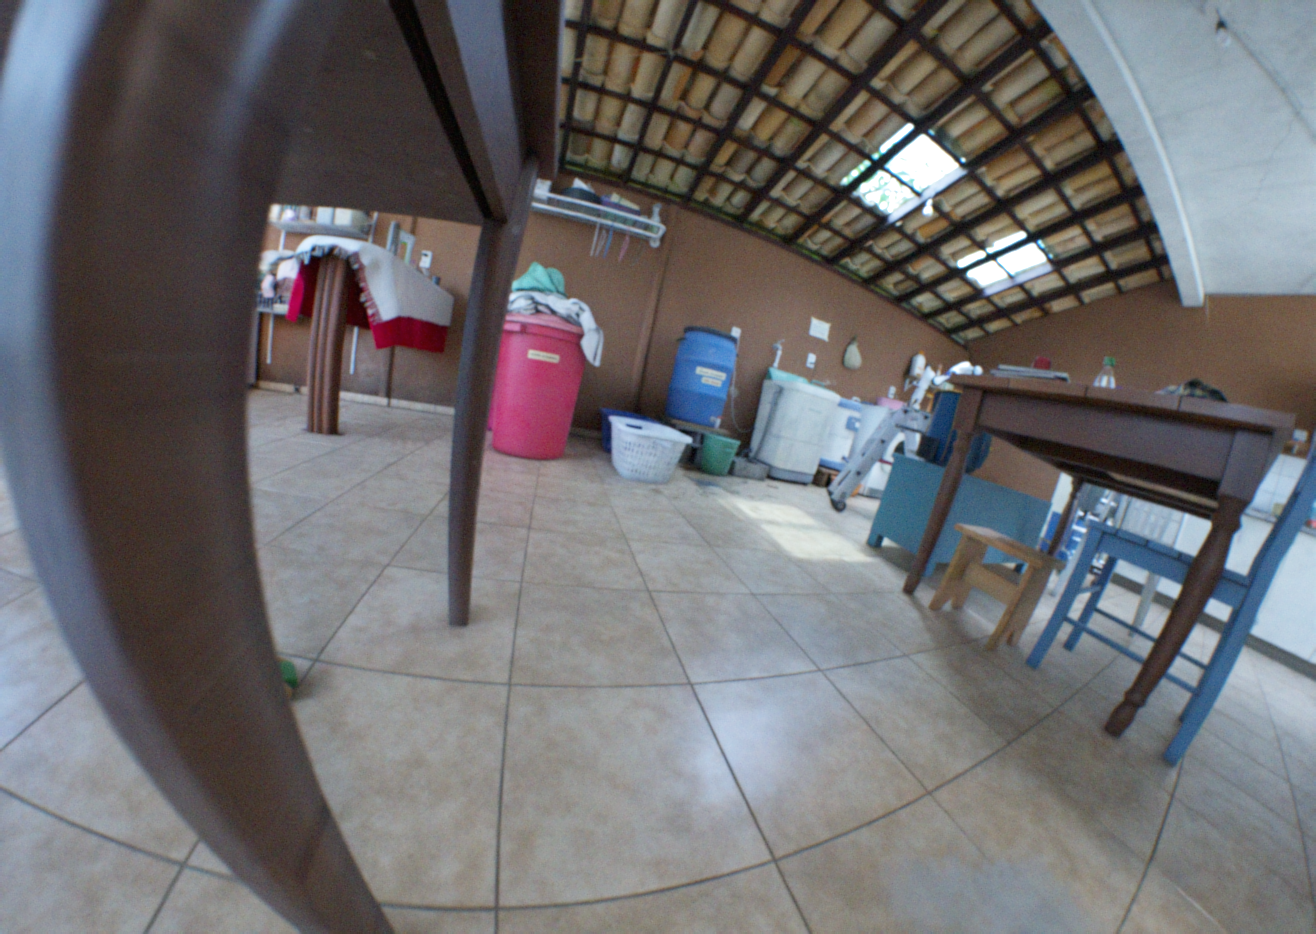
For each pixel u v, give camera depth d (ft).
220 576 0.240
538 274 5.704
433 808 0.946
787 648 2.357
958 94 4.054
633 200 8.188
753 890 0.866
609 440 7.984
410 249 5.511
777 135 6.502
